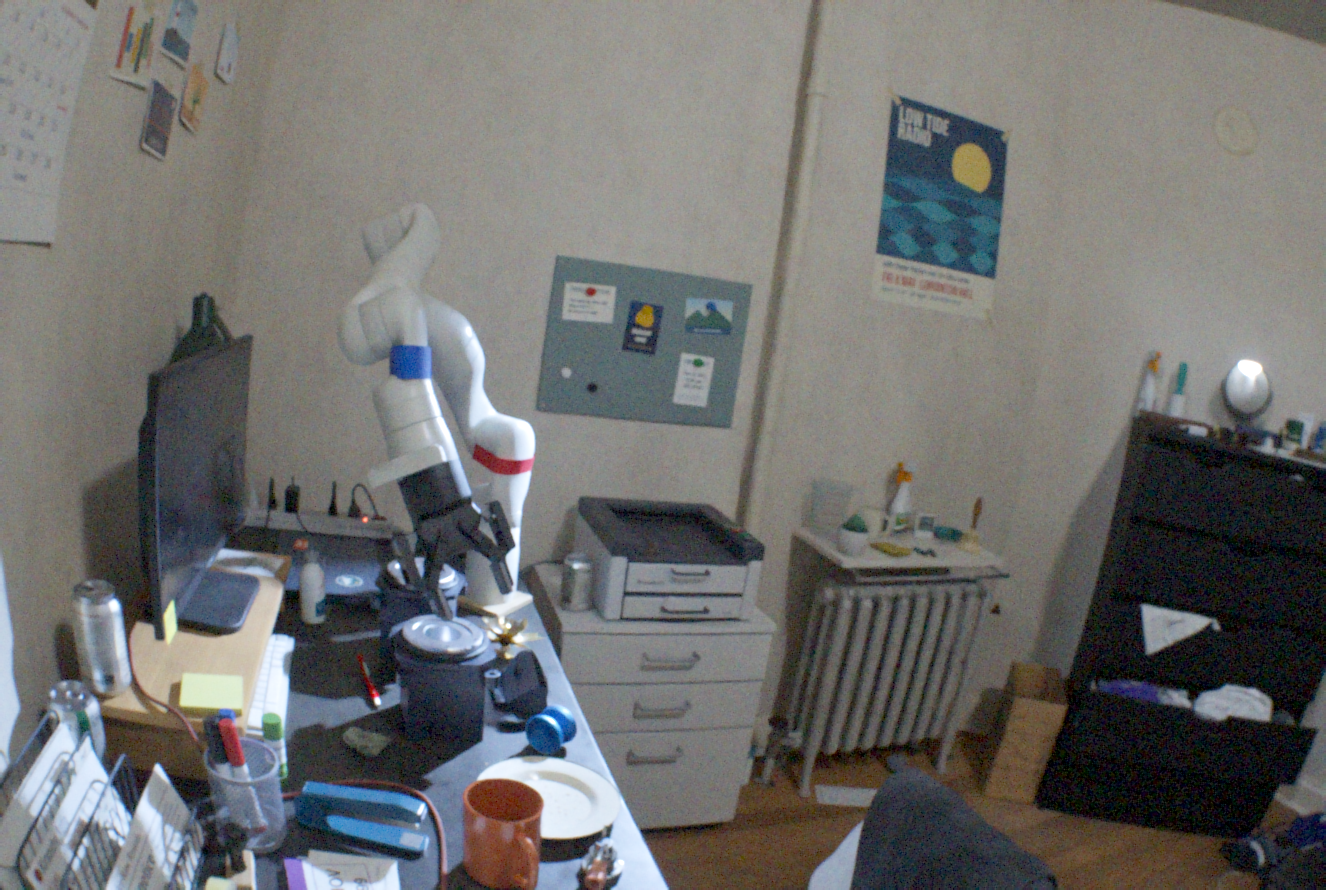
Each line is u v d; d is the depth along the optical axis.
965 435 2.485
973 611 2.278
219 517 1.033
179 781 0.708
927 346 2.376
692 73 1.995
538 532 2.082
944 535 2.380
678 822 1.900
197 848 0.601
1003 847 0.727
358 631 1.222
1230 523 1.831
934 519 2.393
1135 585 1.987
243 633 0.934
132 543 1.040
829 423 2.308
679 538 1.946
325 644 1.149
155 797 0.573
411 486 0.850
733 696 1.877
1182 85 2.230
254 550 1.440
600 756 1.003
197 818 0.660
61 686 0.621
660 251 2.057
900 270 2.298
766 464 2.163
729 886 1.734
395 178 1.804
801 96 2.104
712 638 1.827
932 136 2.259
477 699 0.972
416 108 1.787
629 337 2.057
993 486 2.565
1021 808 2.155
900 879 0.781
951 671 2.306
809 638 2.260
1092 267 2.448
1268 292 2.169
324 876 0.636
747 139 2.077
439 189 1.845
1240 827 1.839
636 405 2.097
